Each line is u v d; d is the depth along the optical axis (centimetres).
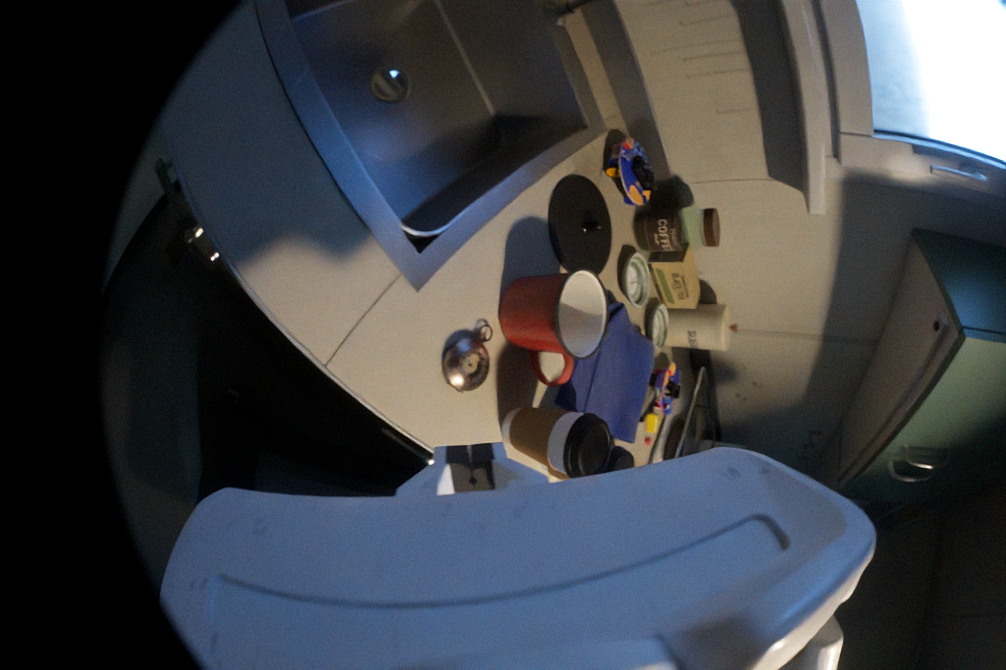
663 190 57.8
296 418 61.9
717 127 44.6
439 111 31.0
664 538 6.8
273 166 9.2
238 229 8.2
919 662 48.8
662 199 59.5
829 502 7.0
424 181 32.6
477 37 27.8
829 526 6.1
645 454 70.6
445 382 25.5
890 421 52.0
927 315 38.0
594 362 46.4
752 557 6.3
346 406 78.5
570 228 38.4
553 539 6.4
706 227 49.2
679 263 58.5
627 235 53.4
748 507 7.9
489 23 25.8
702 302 80.6
